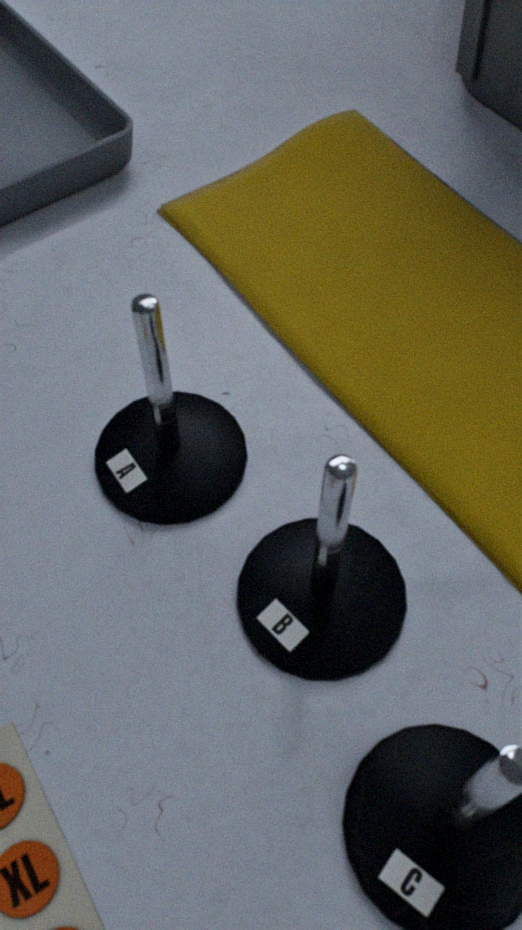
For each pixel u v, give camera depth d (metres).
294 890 0.228
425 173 0.398
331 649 0.260
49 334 0.342
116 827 0.237
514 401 0.319
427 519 0.293
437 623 0.271
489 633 0.269
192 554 0.285
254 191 0.388
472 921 0.218
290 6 0.486
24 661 0.264
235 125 0.422
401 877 0.223
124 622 0.272
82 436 0.313
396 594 0.271
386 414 0.315
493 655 0.265
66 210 0.386
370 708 0.256
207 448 0.301
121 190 0.394
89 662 0.264
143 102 0.433
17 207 0.371
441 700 0.257
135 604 0.275
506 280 0.357
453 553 0.286
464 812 0.196
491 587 0.278
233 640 0.268
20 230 0.378
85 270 0.363
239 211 0.380
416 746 0.243
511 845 0.228
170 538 0.289
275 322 0.342
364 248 0.368
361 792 0.237
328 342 0.335
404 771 0.238
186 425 0.306
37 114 0.421
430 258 0.364
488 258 0.364
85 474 0.304
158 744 0.250
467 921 0.218
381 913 0.224
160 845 0.234
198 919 0.224
